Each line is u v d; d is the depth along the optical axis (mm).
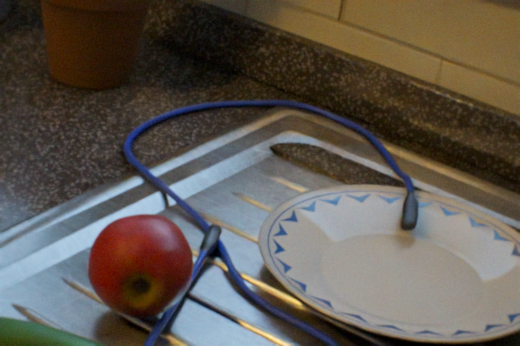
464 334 687
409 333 680
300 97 1034
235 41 1057
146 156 885
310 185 887
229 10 1072
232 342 684
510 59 921
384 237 812
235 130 941
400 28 972
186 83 1028
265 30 1035
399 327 688
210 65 1076
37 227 760
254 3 1053
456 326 706
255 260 774
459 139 952
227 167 887
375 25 986
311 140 948
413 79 969
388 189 848
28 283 711
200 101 996
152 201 819
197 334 687
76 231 764
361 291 742
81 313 689
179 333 685
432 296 748
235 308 718
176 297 670
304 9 1024
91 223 776
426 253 799
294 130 960
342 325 714
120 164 867
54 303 695
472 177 919
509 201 892
